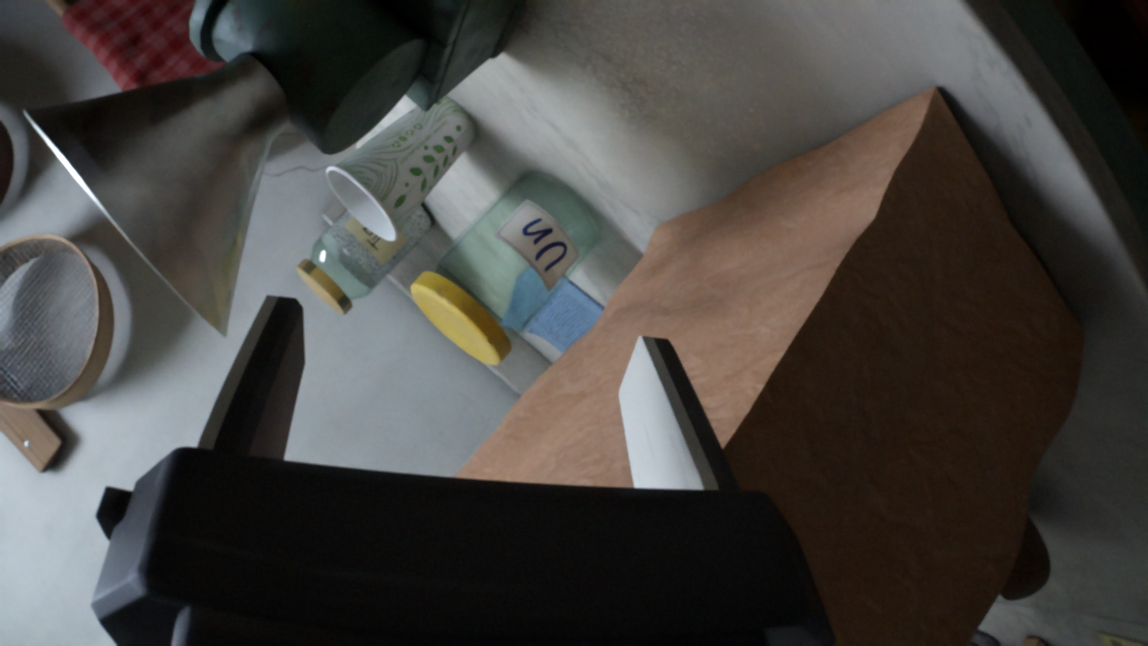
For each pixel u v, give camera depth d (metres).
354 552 0.076
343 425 0.803
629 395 0.161
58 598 0.609
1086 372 0.288
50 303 0.662
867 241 0.211
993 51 0.204
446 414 0.854
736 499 0.099
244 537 0.072
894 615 0.204
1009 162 0.239
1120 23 0.577
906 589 0.206
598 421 0.259
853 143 0.273
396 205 0.472
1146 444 0.284
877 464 0.220
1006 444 0.236
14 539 0.598
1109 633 0.465
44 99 0.679
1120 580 0.393
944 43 0.218
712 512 0.096
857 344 0.205
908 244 0.224
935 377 0.241
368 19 0.279
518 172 0.531
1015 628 0.603
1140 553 0.353
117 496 0.080
